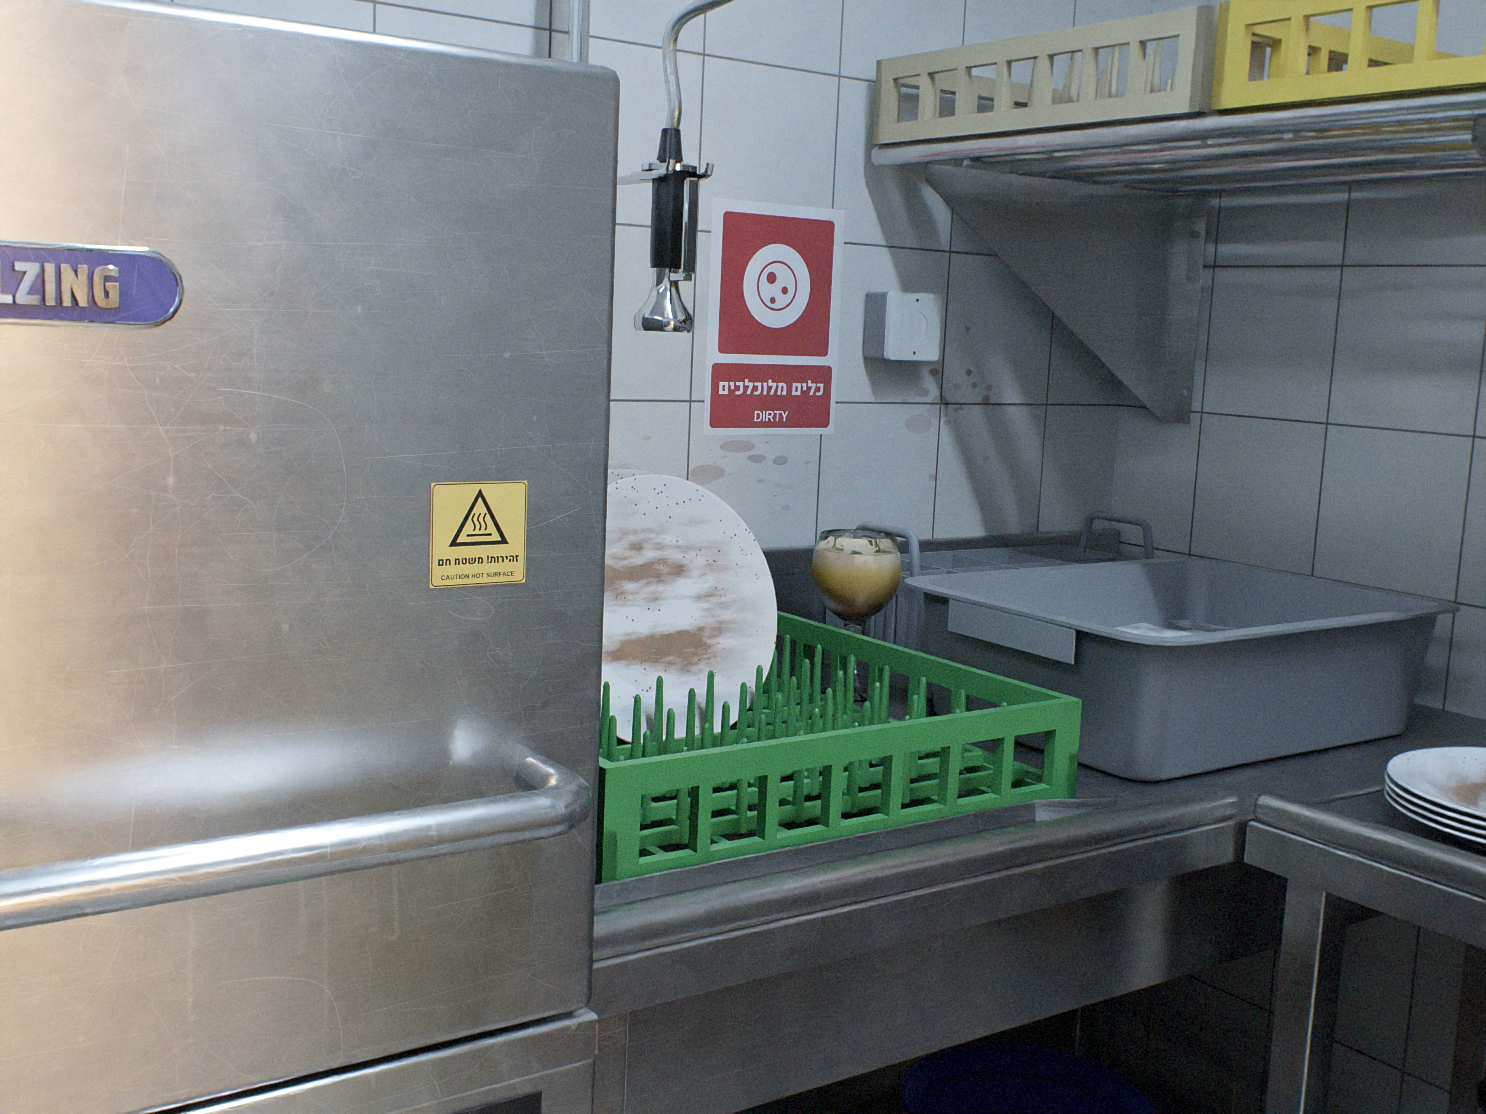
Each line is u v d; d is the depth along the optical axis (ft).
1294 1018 4.724
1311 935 4.661
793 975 3.939
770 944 3.734
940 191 6.310
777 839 4.127
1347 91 4.634
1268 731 5.321
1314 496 6.746
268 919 2.851
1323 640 5.370
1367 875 4.388
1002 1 6.816
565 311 3.016
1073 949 4.538
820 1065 4.036
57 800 2.609
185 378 2.629
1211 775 5.175
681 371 6.152
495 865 3.104
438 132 2.819
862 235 6.564
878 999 4.120
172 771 2.712
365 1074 3.010
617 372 5.988
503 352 2.954
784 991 3.929
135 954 2.721
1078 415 7.455
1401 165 5.636
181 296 2.597
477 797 3.059
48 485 2.531
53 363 2.509
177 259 2.594
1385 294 6.429
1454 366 6.201
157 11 2.523
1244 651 5.130
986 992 4.354
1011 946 4.385
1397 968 6.532
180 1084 2.801
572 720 3.158
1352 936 6.699
